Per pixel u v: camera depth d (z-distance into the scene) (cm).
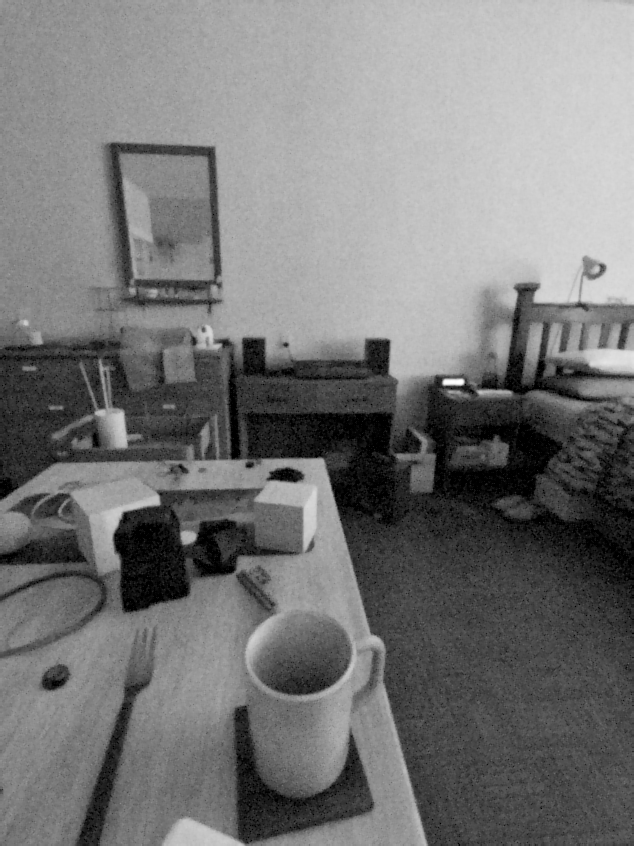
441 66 226.4
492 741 107.5
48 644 43.3
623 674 127.7
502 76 230.0
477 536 204.4
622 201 253.5
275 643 33.5
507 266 258.7
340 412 234.3
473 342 270.3
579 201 251.5
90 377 212.1
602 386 219.7
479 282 260.0
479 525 214.8
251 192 235.9
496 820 90.8
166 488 80.7
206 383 217.7
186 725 35.1
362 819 28.8
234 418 260.8
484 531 209.0
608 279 266.0
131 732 34.5
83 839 26.4
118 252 238.9
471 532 208.0
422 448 247.8
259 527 60.0
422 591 164.2
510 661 131.9
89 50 212.1
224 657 42.0
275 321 256.6
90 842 26.3
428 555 188.2
